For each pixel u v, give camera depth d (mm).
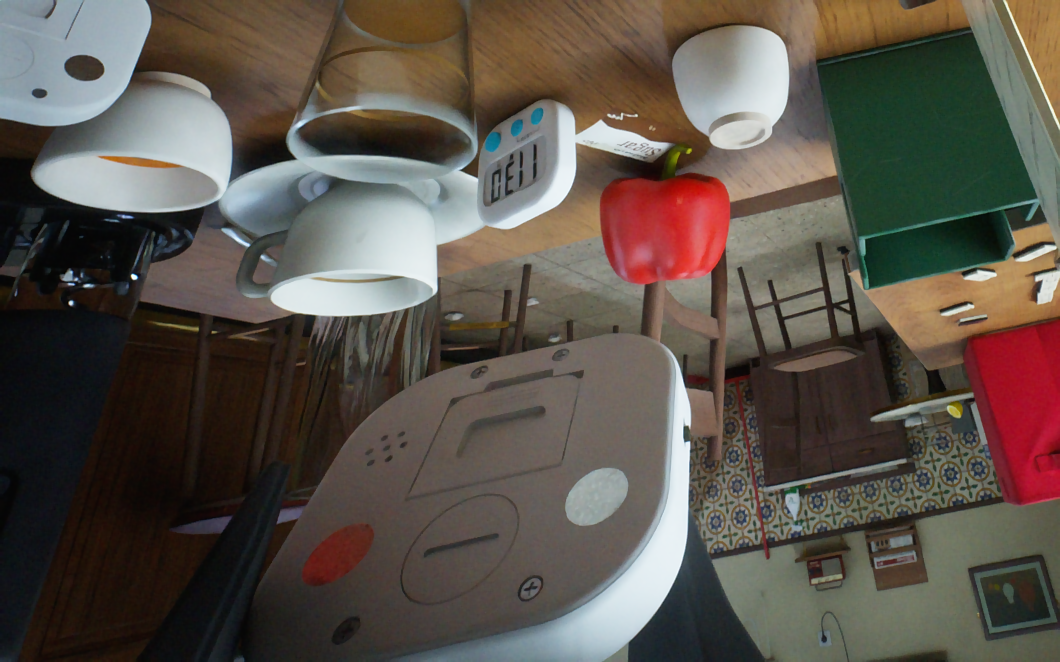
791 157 500
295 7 287
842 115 373
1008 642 4453
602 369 138
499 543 106
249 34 296
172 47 294
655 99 399
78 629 1819
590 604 96
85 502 1901
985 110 364
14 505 293
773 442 4968
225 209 385
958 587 4652
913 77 379
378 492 119
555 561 101
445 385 142
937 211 340
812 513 5077
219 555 91
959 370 4694
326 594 103
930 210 340
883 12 365
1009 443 1256
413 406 138
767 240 3010
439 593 100
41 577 300
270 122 352
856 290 4068
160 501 2076
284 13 289
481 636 94
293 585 105
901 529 4848
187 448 1898
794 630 4773
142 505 2030
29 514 297
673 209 417
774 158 496
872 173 354
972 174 347
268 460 1867
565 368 141
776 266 3367
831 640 4694
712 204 433
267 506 99
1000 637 4458
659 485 111
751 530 5127
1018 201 337
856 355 3166
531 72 355
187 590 86
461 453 126
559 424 127
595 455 118
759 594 4925
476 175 439
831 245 3234
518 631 94
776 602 4876
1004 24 197
